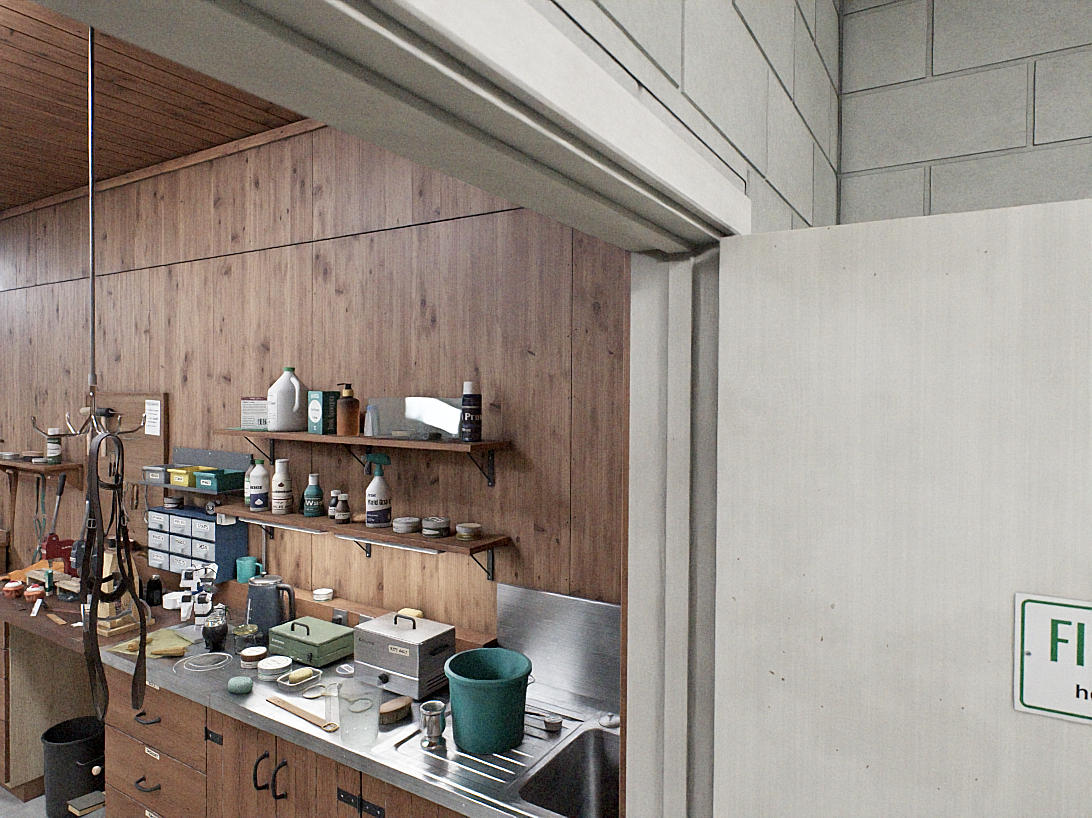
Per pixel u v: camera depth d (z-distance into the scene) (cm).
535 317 224.9
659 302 102.1
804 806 87.9
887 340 82.6
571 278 217.6
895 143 168.5
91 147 187.2
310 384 283.1
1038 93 153.4
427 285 249.2
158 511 324.2
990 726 77.8
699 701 99.4
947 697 79.9
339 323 273.6
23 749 304.9
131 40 41.7
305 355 284.5
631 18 69.1
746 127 104.6
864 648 84.2
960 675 79.2
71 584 309.1
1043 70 152.9
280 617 261.3
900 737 82.3
